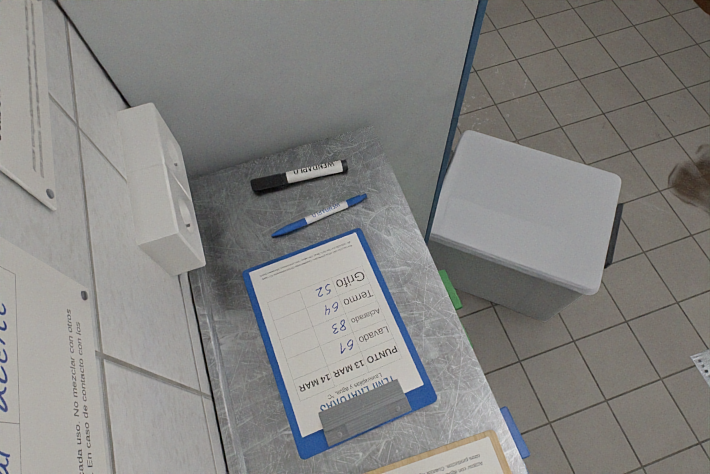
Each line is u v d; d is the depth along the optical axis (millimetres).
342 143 700
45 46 384
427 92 725
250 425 536
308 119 687
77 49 456
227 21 507
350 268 611
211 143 662
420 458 515
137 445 323
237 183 674
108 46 486
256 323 586
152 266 471
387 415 523
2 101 281
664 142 1935
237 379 558
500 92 2065
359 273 608
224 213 654
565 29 2218
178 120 605
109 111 492
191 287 590
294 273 610
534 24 2236
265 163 688
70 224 329
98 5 447
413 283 605
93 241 357
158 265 490
